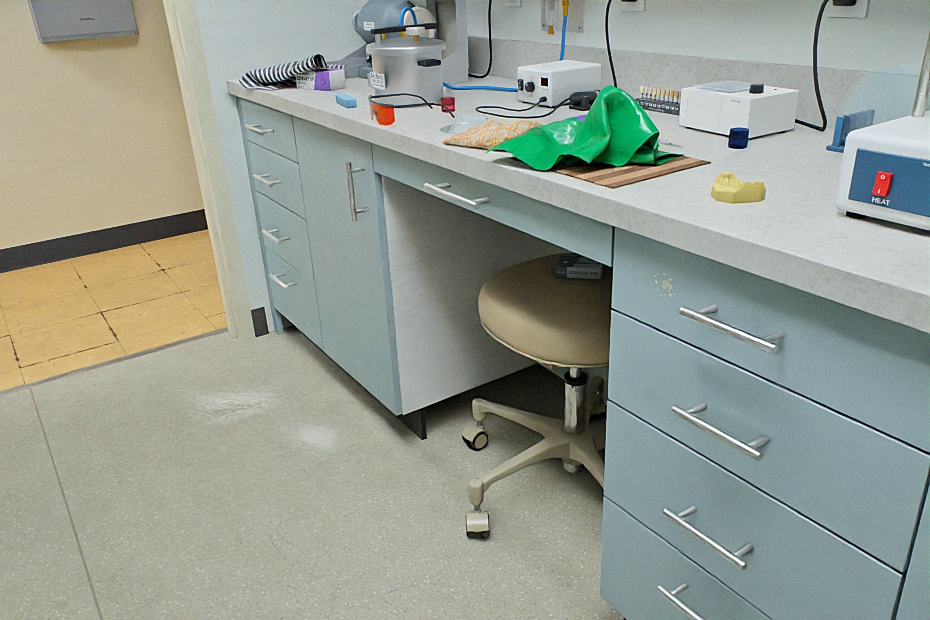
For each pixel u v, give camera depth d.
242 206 2.488
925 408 0.786
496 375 2.122
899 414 0.811
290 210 2.236
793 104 1.346
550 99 1.670
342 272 2.016
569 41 1.899
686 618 1.201
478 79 2.123
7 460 2.055
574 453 1.751
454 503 1.807
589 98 1.647
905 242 0.857
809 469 0.927
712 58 1.555
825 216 0.949
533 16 1.985
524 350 1.530
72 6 3.093
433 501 1.817
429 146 1.427
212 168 2.394
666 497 1.162
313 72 2.054
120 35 3.223
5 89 3.145
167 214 3.662
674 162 1.206
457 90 1.967
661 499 1.173
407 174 1.572
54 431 2.173
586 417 1.842
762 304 0.918
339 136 1.801
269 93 2.055
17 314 2.933
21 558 1.709
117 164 3.468
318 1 2.408
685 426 1.085
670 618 1.235
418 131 1.526
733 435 1.014
